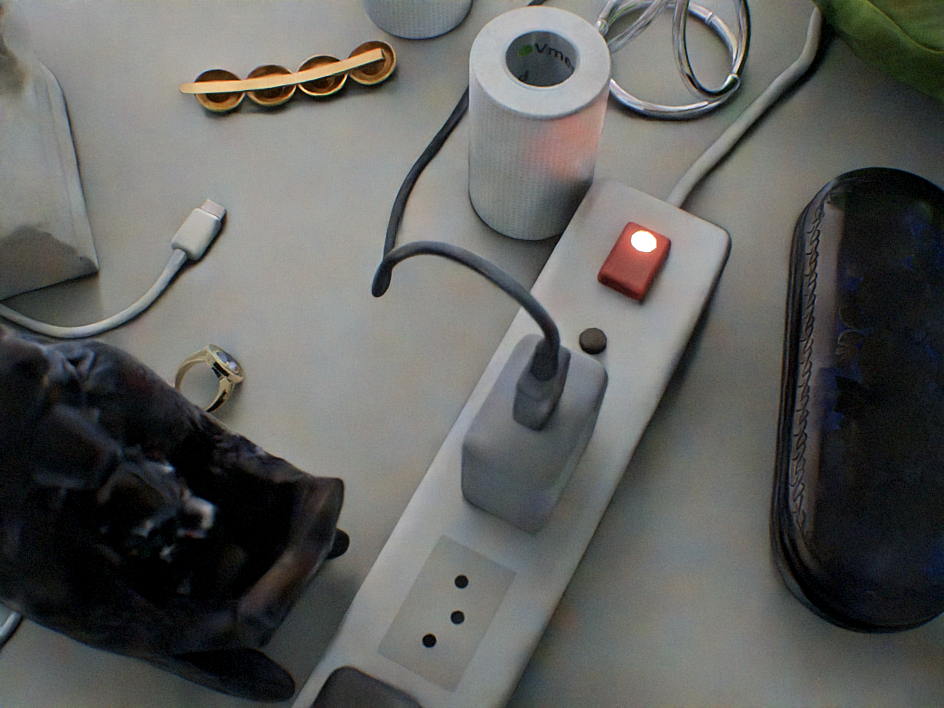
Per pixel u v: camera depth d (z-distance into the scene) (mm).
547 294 367
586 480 342
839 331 369
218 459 297
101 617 268
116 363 266
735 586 364
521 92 349
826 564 339
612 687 351
